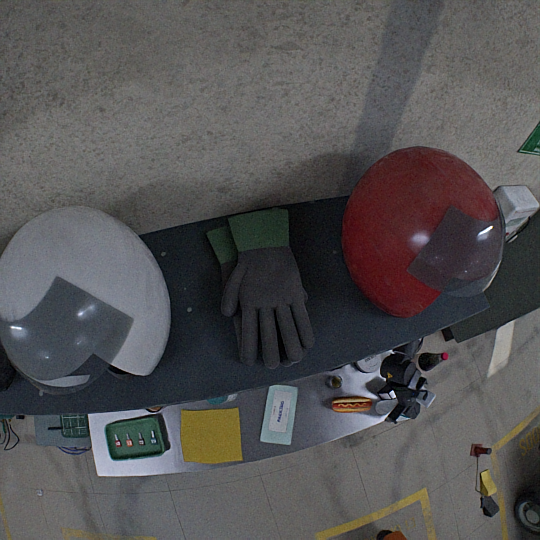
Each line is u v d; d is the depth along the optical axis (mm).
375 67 275
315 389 897
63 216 237
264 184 446
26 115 202
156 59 216
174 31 194
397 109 345
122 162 324
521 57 231
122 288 253
